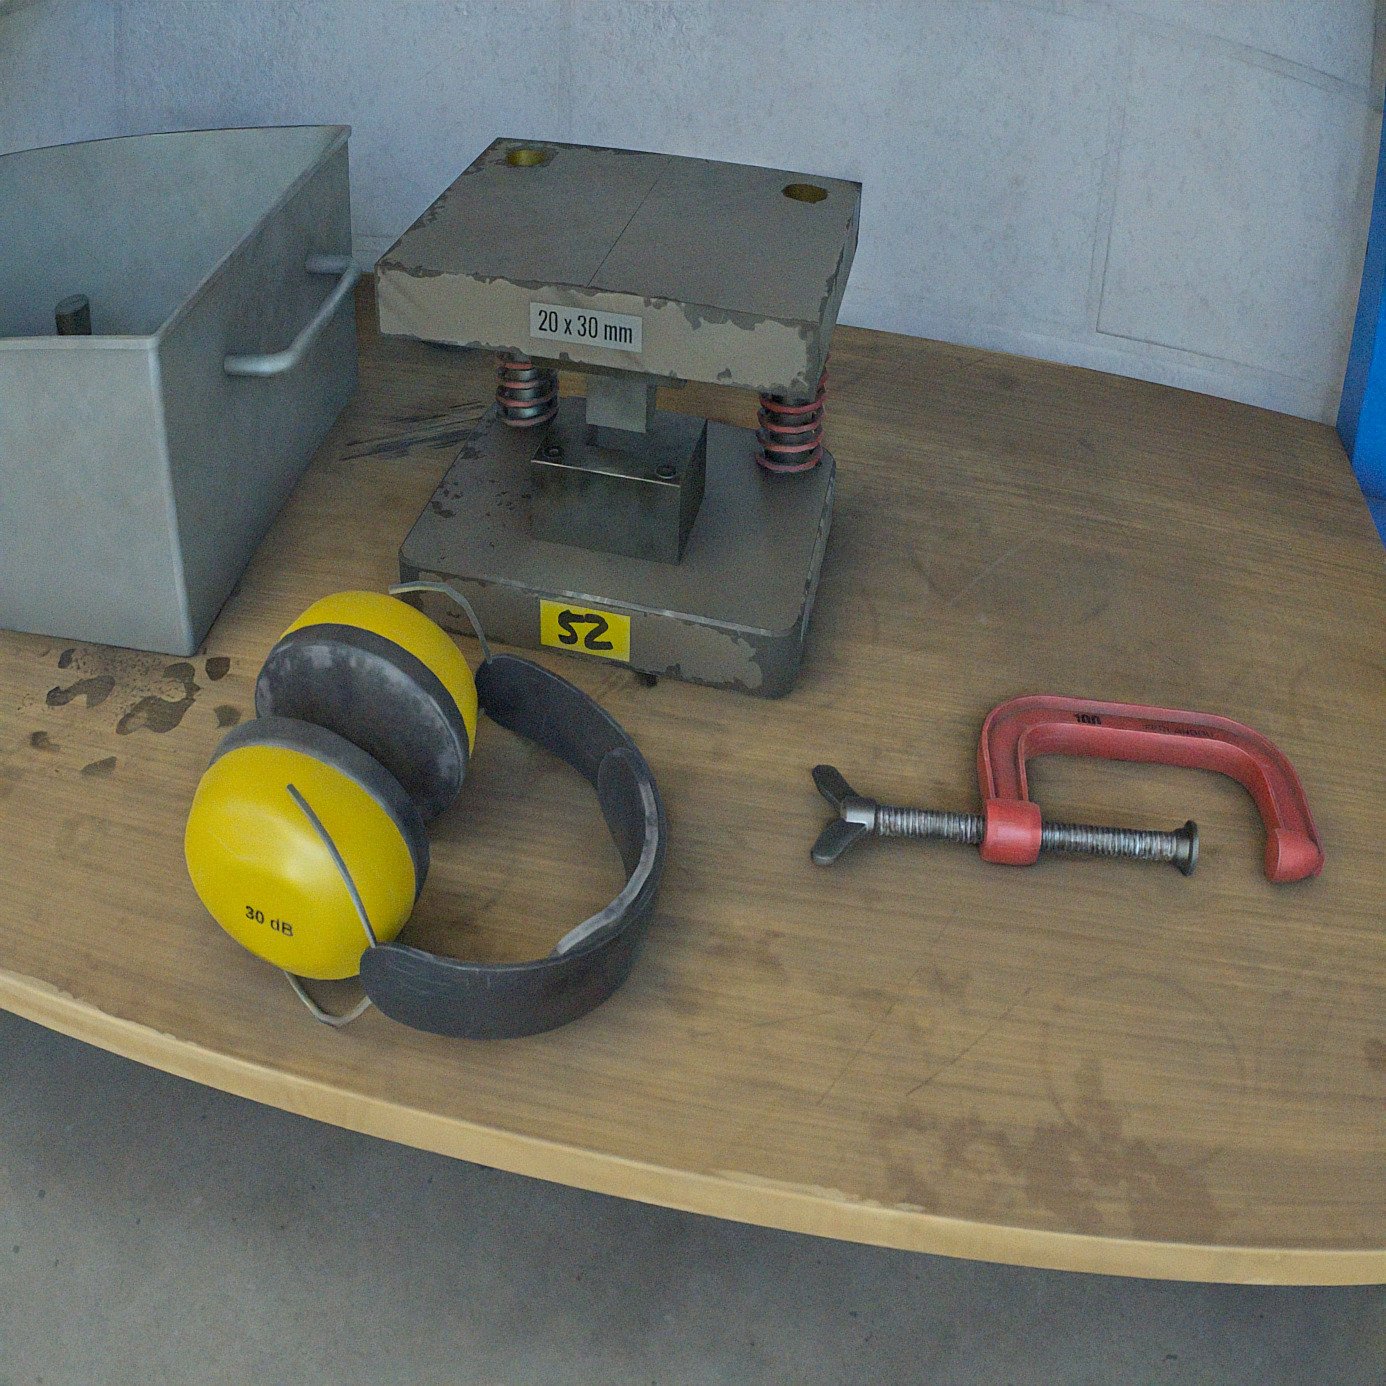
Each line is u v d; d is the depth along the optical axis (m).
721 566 0.653
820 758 0.609
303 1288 0.637
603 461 0.643
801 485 0.709
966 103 0.888
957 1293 0.658
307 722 0.482
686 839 0.569
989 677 0.656
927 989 0.517
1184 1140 0.467
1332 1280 0.436
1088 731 0.609
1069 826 0.560
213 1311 0.619
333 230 0.759
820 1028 0.502
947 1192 0.452
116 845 0.545
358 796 0.471
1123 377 0.905
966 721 0.632
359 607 0.534
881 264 0.956
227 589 0.670
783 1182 0.454
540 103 0.939
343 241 0.777
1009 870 0.564
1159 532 0.762
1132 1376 0.620
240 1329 0.614
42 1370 0.571
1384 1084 0.482
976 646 0.673
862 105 0.902
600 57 0.916
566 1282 0.654
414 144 0.968
